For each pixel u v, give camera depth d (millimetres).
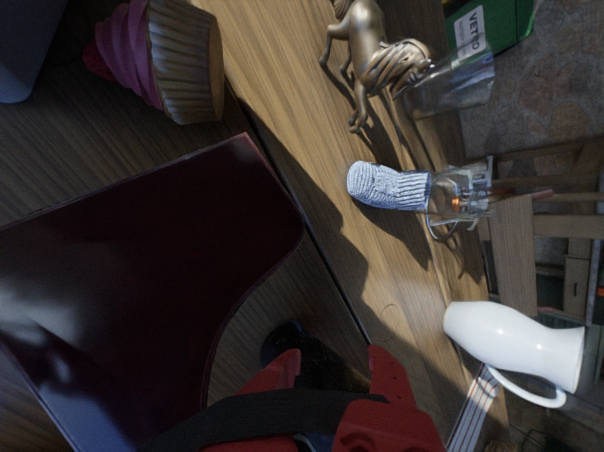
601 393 2740
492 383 677
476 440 645
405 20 303
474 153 2044
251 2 187
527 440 3082
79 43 133
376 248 313
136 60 110
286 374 97
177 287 79
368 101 277
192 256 83
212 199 91
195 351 76
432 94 358
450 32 1436
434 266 424
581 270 1524
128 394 67
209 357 78
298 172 228
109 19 117
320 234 253
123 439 65
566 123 1544
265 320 222
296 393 53
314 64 227
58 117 131
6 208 123
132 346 70
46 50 123
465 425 585
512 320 377
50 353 63
